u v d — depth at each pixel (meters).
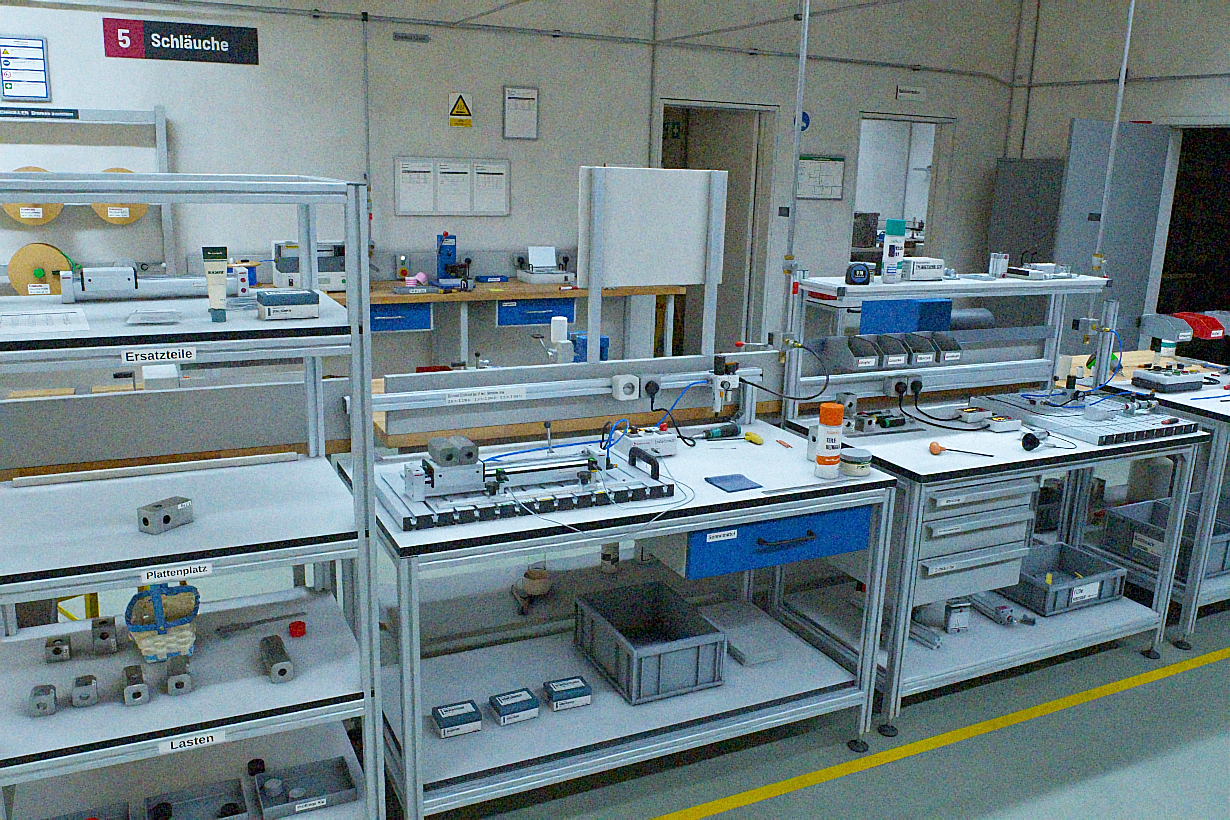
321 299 2.374
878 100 7.680
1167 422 3.367
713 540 2.595
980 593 3.572
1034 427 3.407
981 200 8.375
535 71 6.453
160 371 2.805
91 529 2.094
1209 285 9.979
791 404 3.405
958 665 3.156
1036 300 7.657
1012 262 7.835
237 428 2.681
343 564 2.834
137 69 5.465
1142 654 3.649
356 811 2.390
